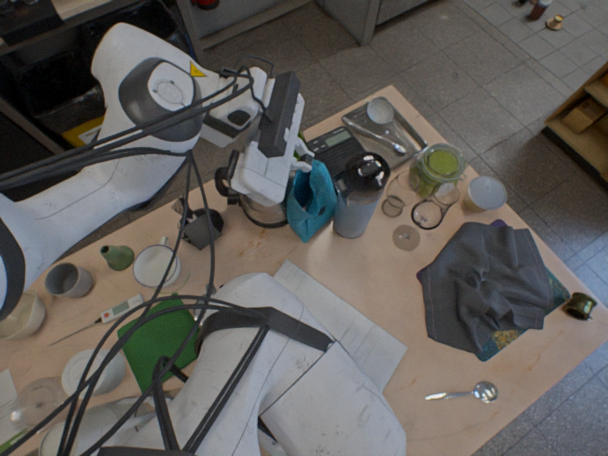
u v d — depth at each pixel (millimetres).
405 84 2204
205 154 2024
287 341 306
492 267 722
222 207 802
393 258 747
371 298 715
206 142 2057
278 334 305
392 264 742
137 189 395
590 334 680
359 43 2351
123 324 704
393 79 2221
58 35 1892
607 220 1819
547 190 1894
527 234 761
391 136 870
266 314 305
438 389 647
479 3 2484
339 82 2220
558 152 1987
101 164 378
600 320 690
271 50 2340
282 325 304
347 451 275
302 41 2368
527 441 1443
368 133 875
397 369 662
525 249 745
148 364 659
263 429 331
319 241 766
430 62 2272
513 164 1961
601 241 1775
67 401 212
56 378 666
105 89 354
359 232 723
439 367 662
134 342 673
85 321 707
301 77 2242
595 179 1908
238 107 397
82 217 343
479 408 634
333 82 2221
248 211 732
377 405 303
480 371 658
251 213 728
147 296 725
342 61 2290
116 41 357
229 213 796
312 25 2427
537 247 749
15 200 1714
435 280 717
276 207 692
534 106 2118
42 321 686
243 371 251
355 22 2275
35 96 1533
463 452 608
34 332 701
